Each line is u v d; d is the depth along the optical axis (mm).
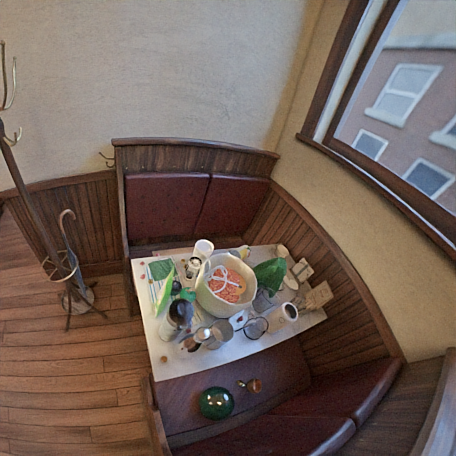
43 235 852
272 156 810
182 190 978
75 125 704
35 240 1282
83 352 1354
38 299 1643
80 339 1418
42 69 441
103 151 847
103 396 1154
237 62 439
